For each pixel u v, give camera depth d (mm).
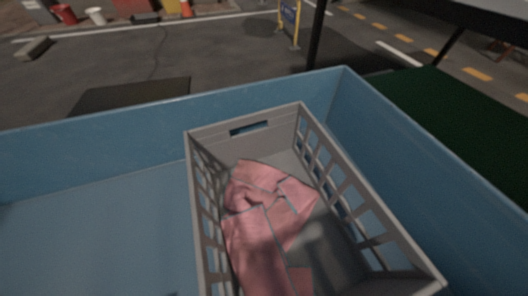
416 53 2124
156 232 456
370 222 464
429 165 352
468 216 310
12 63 2087
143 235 451
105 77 1862
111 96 1612
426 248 405
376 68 1910
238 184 519
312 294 359
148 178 554
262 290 351
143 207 497
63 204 505
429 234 389
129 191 528
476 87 1668
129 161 528
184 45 2347
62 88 1744
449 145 952
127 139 466
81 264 414
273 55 2133
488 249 294
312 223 450
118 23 2929
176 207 496
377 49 2200
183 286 386
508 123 1050
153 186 537
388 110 410
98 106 1523
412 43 2298
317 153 434
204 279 223
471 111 1121
